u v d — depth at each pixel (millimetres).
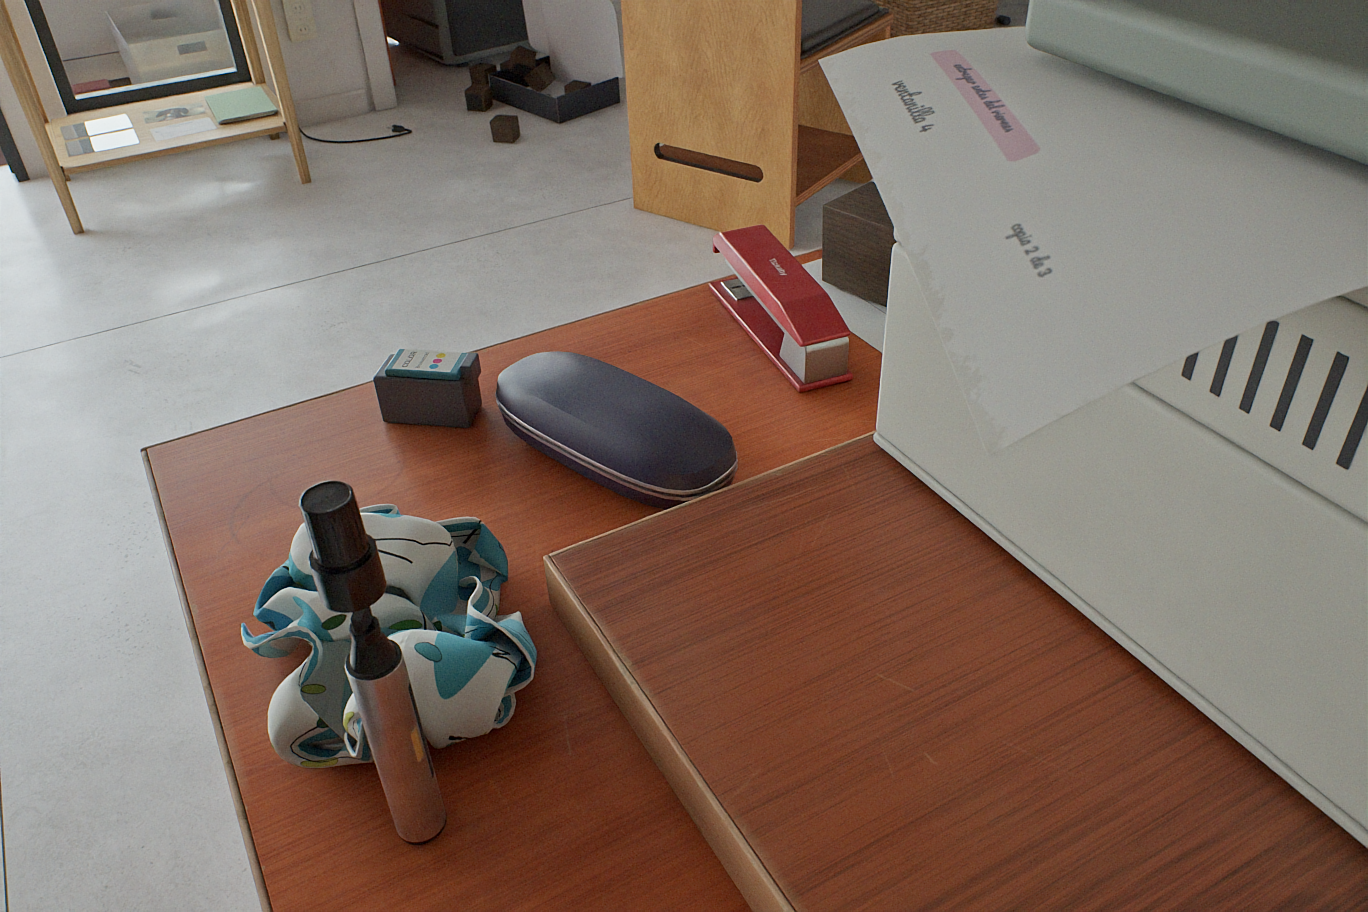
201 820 1313
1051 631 473
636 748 469
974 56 418
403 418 665
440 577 529
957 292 333
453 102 3343
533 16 3375
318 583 351
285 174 2924
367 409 683
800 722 437
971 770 417
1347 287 280
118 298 2388
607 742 472
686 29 2331
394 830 440
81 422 2005
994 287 328
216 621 538
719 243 755
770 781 415
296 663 514
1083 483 447
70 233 2666
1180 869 381
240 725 485
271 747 475
